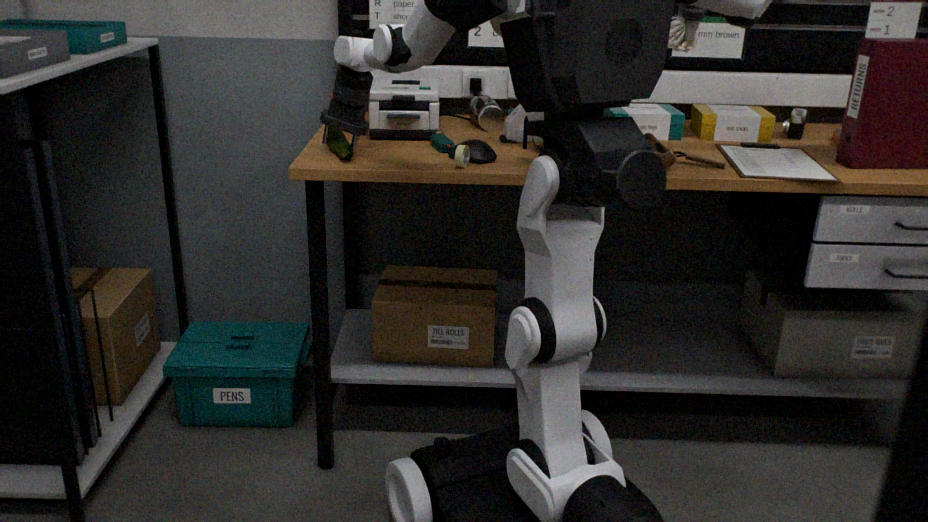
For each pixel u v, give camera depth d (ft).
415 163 6.324
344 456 7.482
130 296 7.930
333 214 8.673
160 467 7.271
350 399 8.414
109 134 8.407
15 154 5.418
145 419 7.988
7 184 5.948
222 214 8.701
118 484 7.034
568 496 5.433
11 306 6.311
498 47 7.854
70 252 8.901
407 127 6.991
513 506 6.026
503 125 7.715
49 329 5.931
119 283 8.113
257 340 8.049
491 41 7.832
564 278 5.304
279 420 7.864
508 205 8.593
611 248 8.745
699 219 8.603
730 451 7.680
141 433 7.762
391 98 6.907
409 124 6.980
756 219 7.528
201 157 8.476
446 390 8.622
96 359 7.553
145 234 8.804
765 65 7.861
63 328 6.669
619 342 8.174
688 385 7.398
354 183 8.303
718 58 7.846
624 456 7.570
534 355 5.389
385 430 7.893
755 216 7.556
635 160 4.492
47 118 8.360
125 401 7.820
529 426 5.839
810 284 6.434
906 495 1.003
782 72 8.028
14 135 5.399
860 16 7.676
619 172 4.462
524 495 5.705
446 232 8.720
